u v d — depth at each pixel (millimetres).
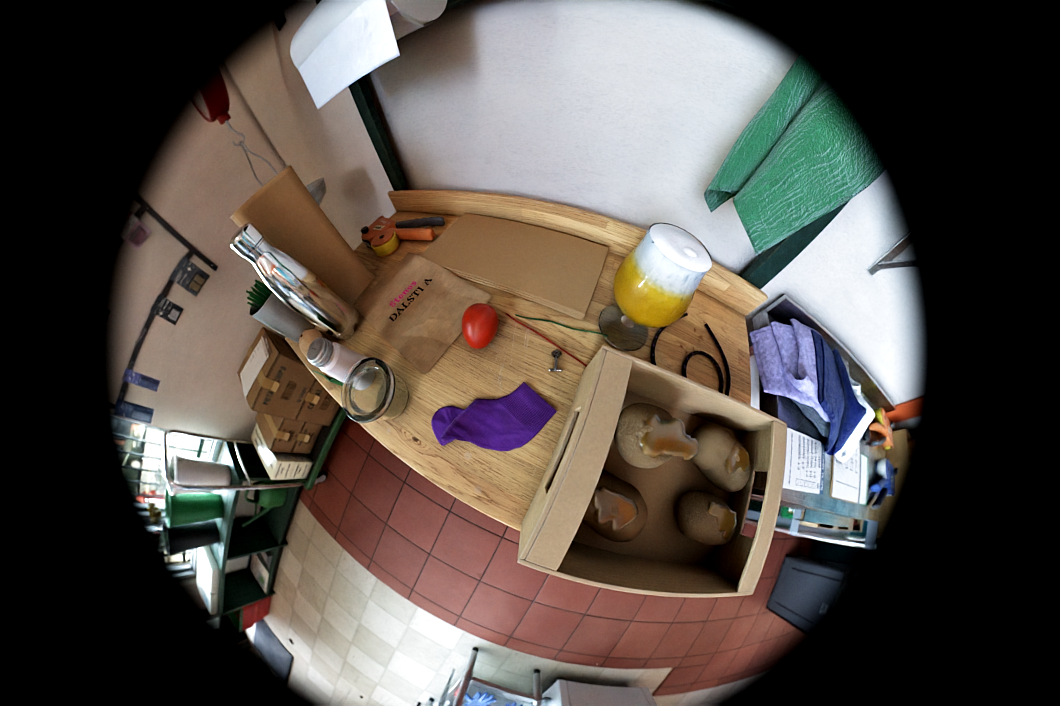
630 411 166
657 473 211
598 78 151
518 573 729
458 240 396
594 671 358
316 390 812
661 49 79
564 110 215
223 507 354
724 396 165
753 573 72
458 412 267
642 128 191
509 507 215
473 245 384
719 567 120
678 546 163
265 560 521
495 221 417
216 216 299
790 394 189
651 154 219
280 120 258
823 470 125
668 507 190
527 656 464
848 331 144
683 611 470
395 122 298
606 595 623
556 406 266
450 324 327
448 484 230
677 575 120
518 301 339
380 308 355
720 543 125
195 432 346
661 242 151
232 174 277
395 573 710
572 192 351
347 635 424
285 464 659
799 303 220
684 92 115
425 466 240
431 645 488
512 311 332
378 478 962
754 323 315
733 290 281
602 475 182
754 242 139
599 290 340
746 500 146
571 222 364
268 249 153
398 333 327
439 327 326
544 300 321
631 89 147
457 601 650
